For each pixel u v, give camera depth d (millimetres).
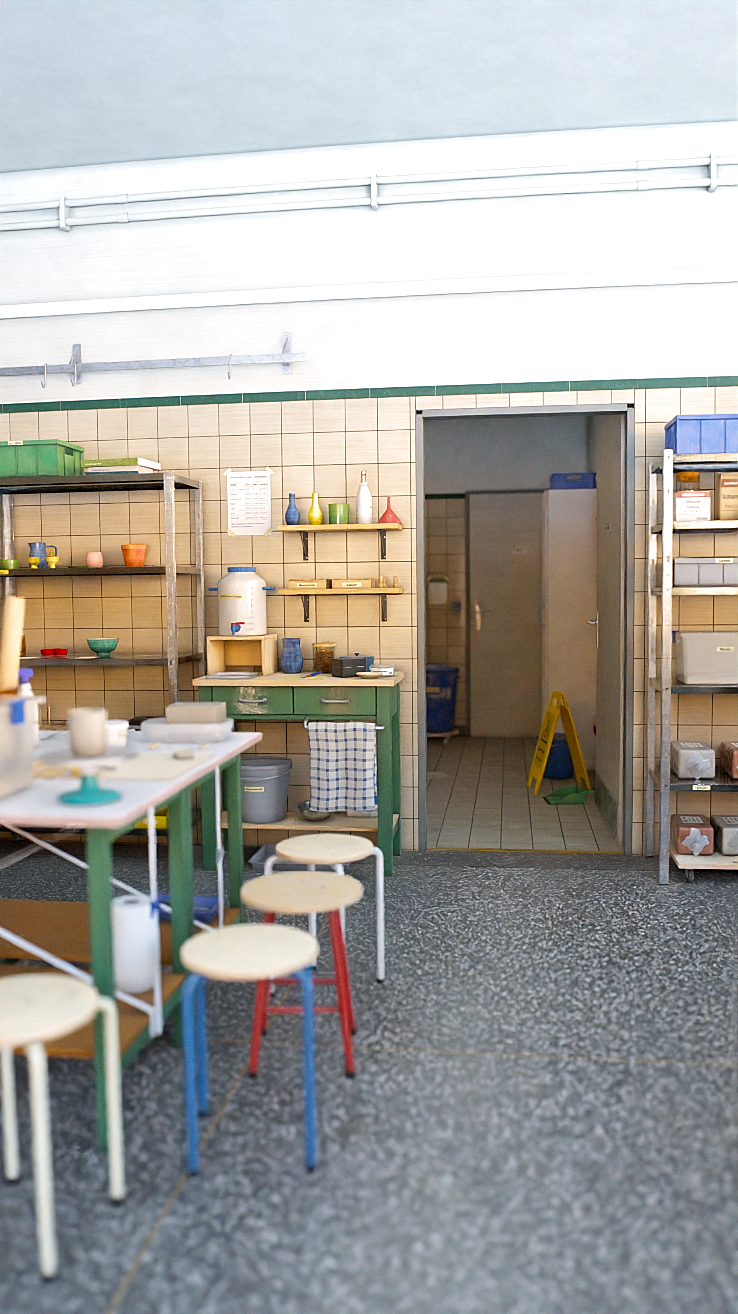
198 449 4852
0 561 4726
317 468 4780
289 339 4749
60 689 5035
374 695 4385
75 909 3308
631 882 4285
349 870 4529
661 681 4202
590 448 8026
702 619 4587
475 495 8355
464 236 4611
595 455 7569
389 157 4632
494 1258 1871
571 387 4591
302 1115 2406
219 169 4743
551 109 4312
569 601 6875
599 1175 2137
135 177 4801
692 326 4502
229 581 4622
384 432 4725
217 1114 2413
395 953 3487
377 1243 1921
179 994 2696
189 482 4672
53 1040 2333
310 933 3329
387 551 4762
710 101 4233
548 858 4687
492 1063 2662
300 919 3860
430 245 4635
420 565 4745
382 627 4791
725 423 4149
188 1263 1865
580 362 4581
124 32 3657
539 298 4585
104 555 4954
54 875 4485
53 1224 1983
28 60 3837
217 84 4063
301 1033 2860
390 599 4776
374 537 4766
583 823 5371
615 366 4561
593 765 6932
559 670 6916
